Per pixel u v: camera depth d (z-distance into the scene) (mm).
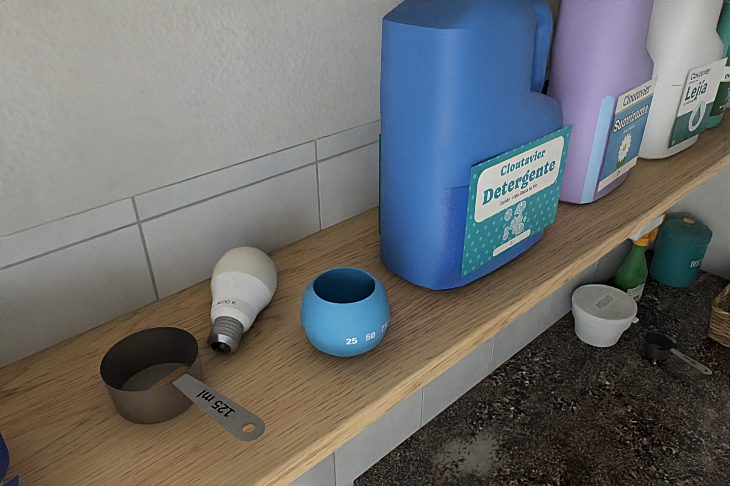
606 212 684
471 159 477
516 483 919
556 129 550
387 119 498
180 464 380
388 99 486
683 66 748
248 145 549
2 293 443
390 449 974
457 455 966
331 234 647
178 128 494
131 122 464
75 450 391
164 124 484
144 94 463
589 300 1198
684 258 1339
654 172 784
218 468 377
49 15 397
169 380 449
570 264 587
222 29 487
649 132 800
